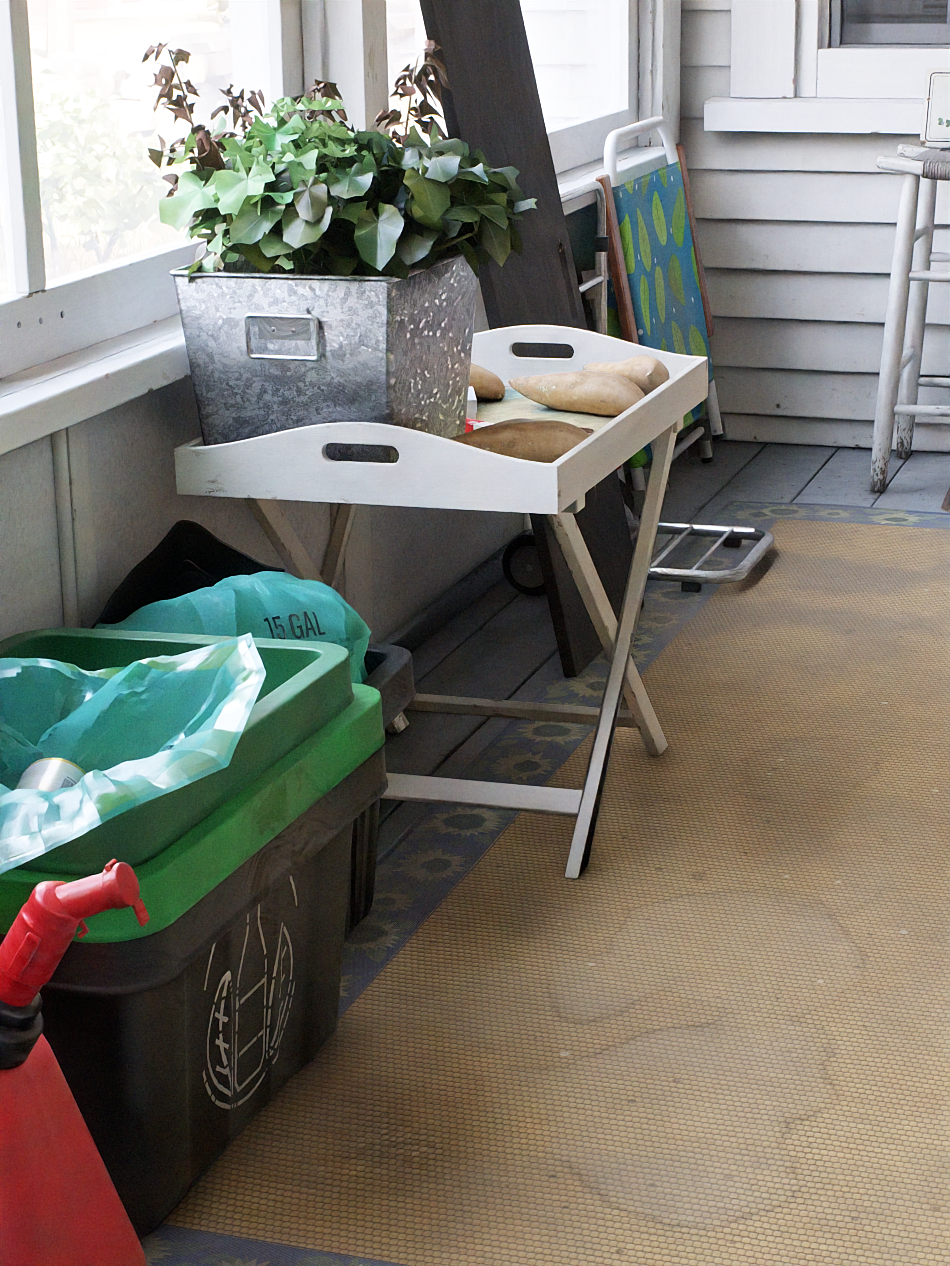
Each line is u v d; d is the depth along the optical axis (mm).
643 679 3464
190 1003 2034
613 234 4191
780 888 2727
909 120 4644
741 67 4760
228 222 2567
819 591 3888
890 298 4460
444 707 3184
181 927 1921
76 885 1583
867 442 4906
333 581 3058
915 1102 2238
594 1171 2126
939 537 4202
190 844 1937
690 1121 2211
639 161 4465
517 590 3910
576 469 2597
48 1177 1640
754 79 4759
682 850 2840
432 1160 2150
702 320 4675
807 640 3633
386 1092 2274
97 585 2634
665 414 2934
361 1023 2415
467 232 2630
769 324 4912
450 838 2886
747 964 2534
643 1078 2293
